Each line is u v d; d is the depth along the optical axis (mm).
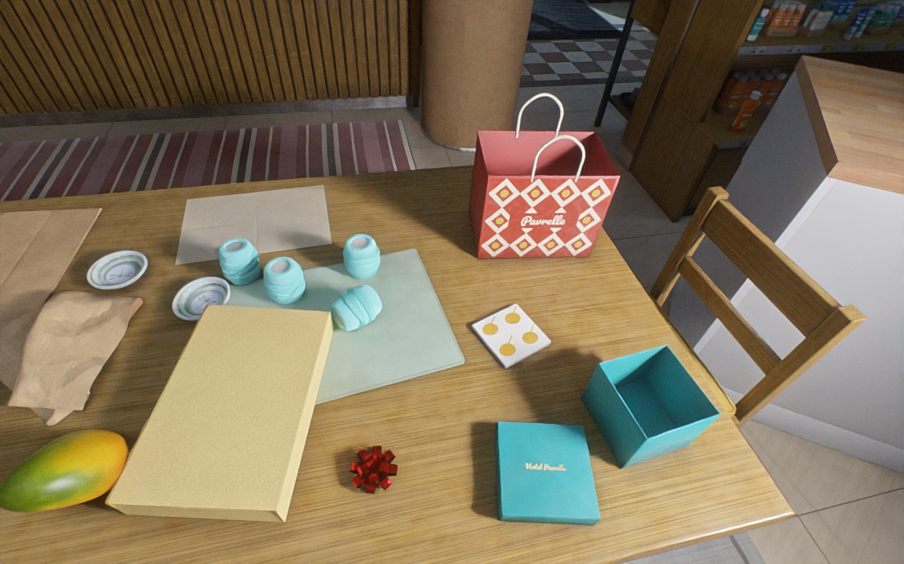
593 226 897
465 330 811
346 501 608
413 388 727
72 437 557
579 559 576
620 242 2164
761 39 1891
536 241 914
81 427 656
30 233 913
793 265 894
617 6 4685
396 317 818
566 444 649
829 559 1282
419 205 1048
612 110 3089
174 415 622
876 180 945
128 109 2619
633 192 2448
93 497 542
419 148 2632
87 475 525
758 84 2036
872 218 996
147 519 580
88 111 2581
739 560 1264
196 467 577
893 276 1061
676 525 609
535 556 575
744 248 985
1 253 872
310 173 2400
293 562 557
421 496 617
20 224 929
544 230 894
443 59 2313
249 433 611
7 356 711
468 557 571
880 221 994
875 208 981
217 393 647
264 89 2641
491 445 671
